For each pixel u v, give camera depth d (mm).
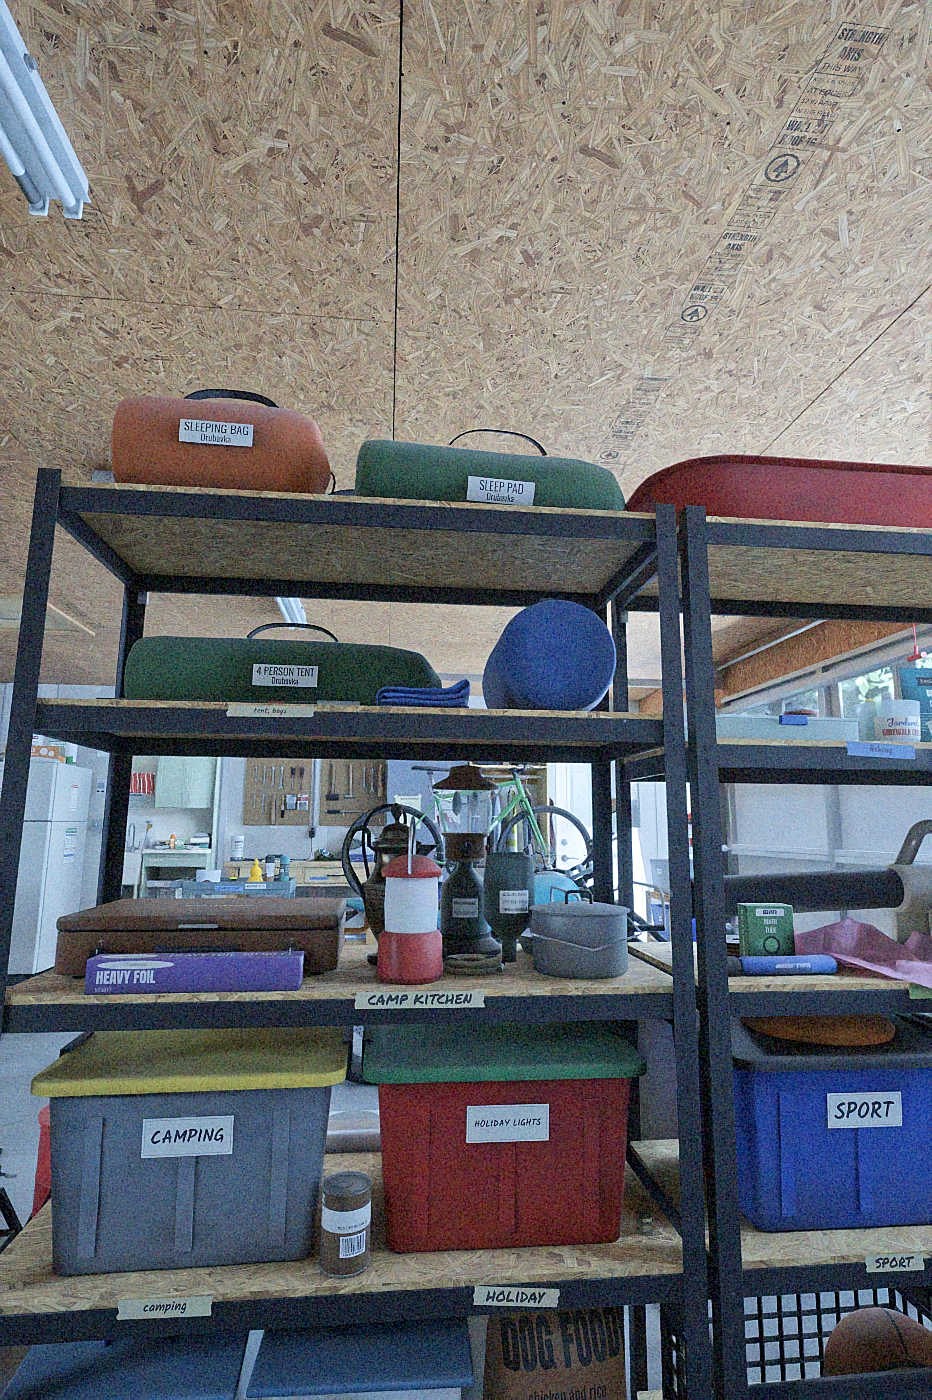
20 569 3665
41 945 5680
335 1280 1073
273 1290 1050
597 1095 1187
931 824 1613
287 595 1656
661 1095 1656
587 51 1196
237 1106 1123
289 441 1299
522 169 1412
